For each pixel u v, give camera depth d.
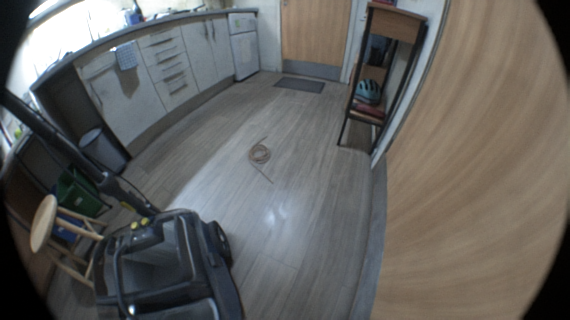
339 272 0.517
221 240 0.527
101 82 0.547
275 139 1.092
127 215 0.627
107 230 0.531
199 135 1.134
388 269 0.341
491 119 0.147
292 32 1.684
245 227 0.661
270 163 0.937
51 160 0.429
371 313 0.285
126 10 0.604
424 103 0.436
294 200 0.764
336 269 0.527
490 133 0.148
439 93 0.343
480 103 0.177
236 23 1.402
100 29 0.558
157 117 1.038
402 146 0.563
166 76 0.994
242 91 1.689
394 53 0.830
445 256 0.176
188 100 1.343
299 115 1.312
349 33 1.433
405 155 0.515
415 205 0.353
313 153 0.996
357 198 0.762
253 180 0.849
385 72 0.991
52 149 0.436
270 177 0.864
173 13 0.910
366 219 0.677
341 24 1.408
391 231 0.430
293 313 0.411
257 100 1.517
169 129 1.206
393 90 0.836
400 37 0.484
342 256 0.564
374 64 0.988
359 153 0.994
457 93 0.257
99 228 0.521
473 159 0.186
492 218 0.109
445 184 0.256
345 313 0.397
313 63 1.872
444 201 0.243
